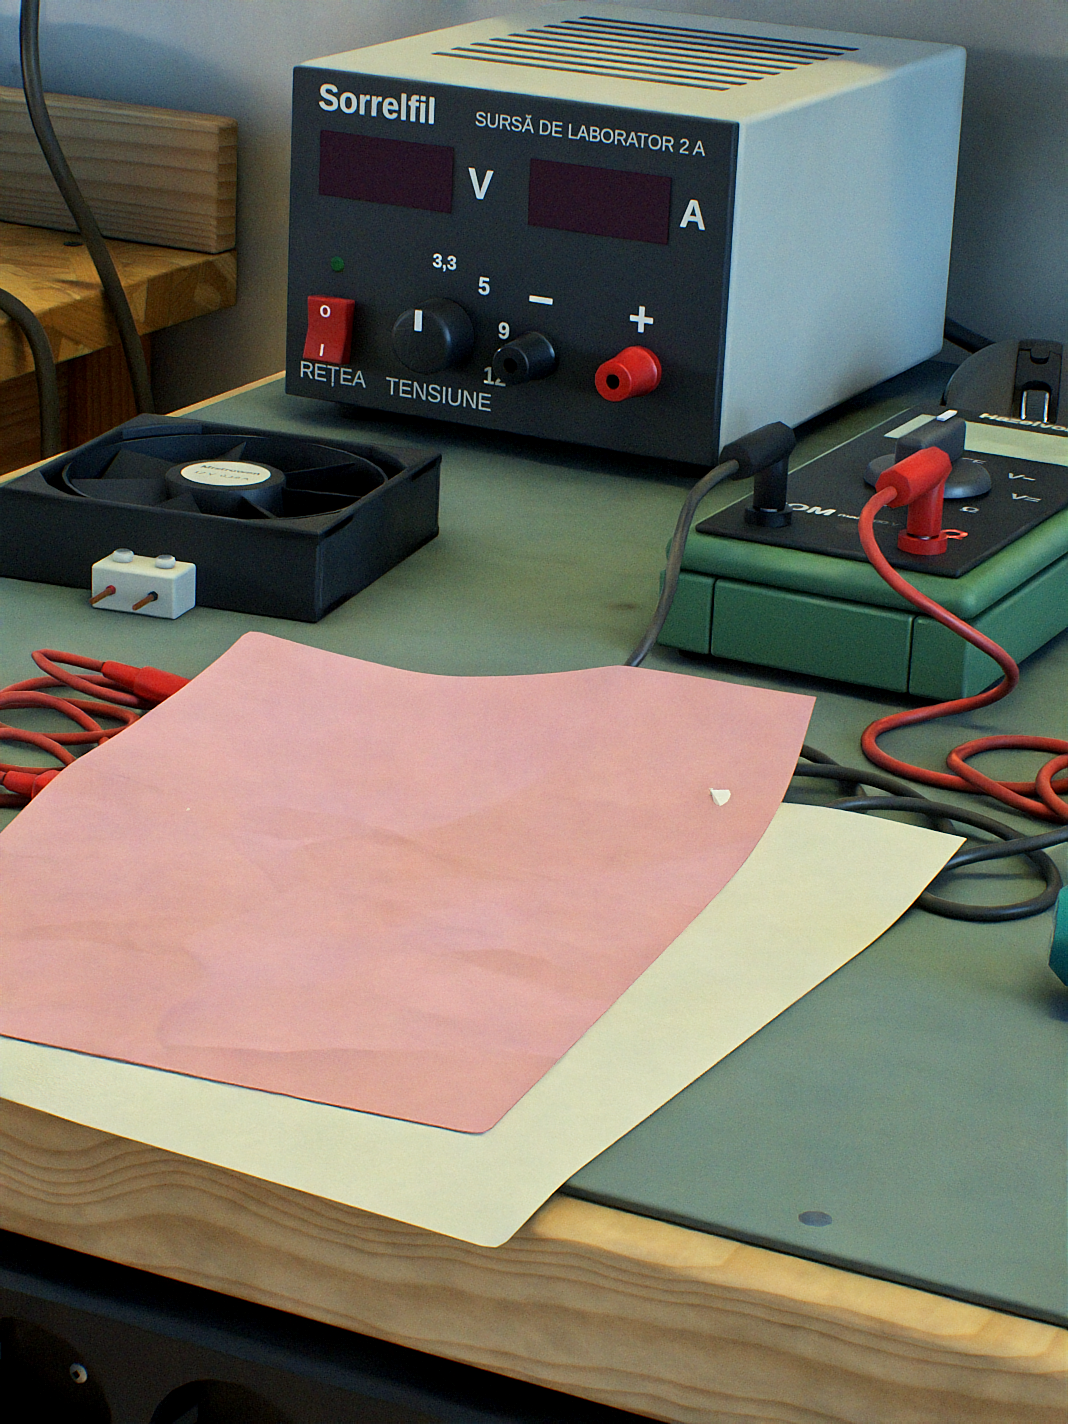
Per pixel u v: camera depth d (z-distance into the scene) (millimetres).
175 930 759
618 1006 734
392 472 1042
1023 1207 659
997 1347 617
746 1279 636
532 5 1336
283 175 1402
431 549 1035
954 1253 640
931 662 914
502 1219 649
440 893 786
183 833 800
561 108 1091
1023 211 1272
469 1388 675
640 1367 649
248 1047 706
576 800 839
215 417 1163
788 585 927
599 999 736
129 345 1332
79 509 977
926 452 916
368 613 976
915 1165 673
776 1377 637
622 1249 645
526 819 831
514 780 849
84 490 1003
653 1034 722
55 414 1279
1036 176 1266
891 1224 650
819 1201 657
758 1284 634
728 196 1075
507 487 1100
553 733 859
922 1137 684
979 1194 663
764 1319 635
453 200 1116
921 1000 746
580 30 1218
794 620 928
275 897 778
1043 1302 625
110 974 736
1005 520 956
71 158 1409
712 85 1124
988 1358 617
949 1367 621
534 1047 712
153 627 956
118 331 1342
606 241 1096
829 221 1145
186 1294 704
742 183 1079
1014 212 1274
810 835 816
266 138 1401
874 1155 676
